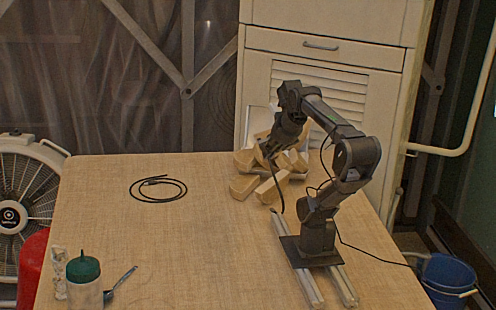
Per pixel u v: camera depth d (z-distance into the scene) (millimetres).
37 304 1541
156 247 1755
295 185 2087
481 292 2705
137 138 4063
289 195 2029
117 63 4186
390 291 1636
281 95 1712
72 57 4129
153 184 2047
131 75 4234
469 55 2763
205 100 3522
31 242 2259
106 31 4085
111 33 4095
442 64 2873
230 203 1971
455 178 2904
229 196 2007
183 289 1605
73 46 4099
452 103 2877
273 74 2339
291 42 2255
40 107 4247
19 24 3164
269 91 2366
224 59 2699
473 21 2717
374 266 1724
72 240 1769
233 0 4110
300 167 2059
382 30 2124
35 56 4095
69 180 2053
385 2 2086
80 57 4136
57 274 1525
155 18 4091
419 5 2052
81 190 2002
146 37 2624
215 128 3606
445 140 2957
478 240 2726
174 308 1543
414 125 4427
